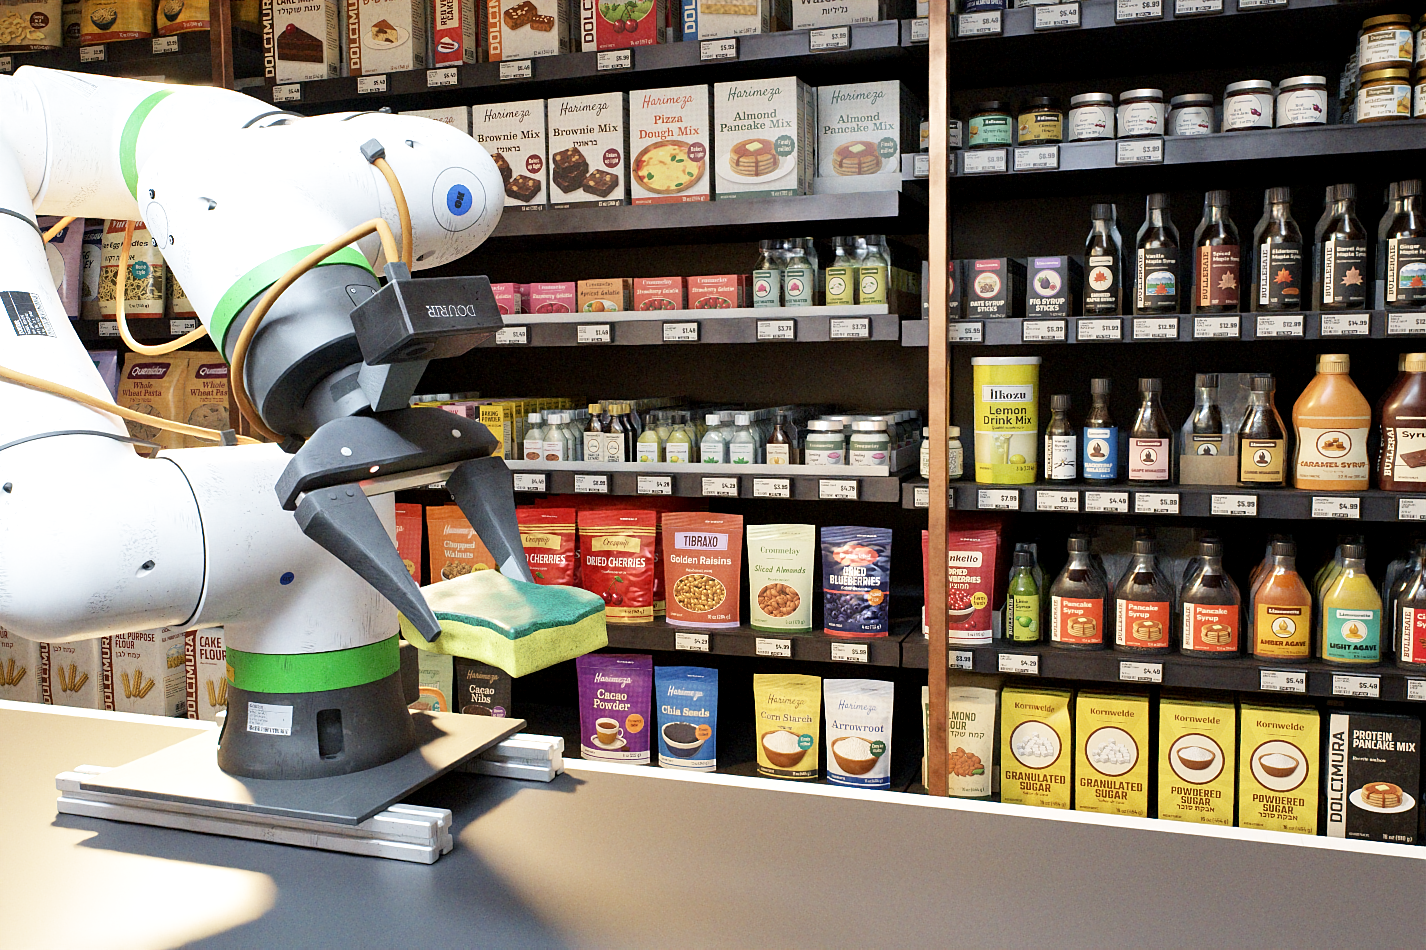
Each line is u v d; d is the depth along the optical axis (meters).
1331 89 2.169
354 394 0.731
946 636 1.993
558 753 1.081
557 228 2.224
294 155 0.784
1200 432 1.970
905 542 2.488
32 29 2.602
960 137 2.018
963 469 2.278
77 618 0.862
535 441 2.331
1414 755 1.855
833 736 2.167
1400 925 0.782
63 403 0.898
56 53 2.565
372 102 2.406
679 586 2.233
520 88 2.300
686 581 2.226
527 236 2.338
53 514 0.851
